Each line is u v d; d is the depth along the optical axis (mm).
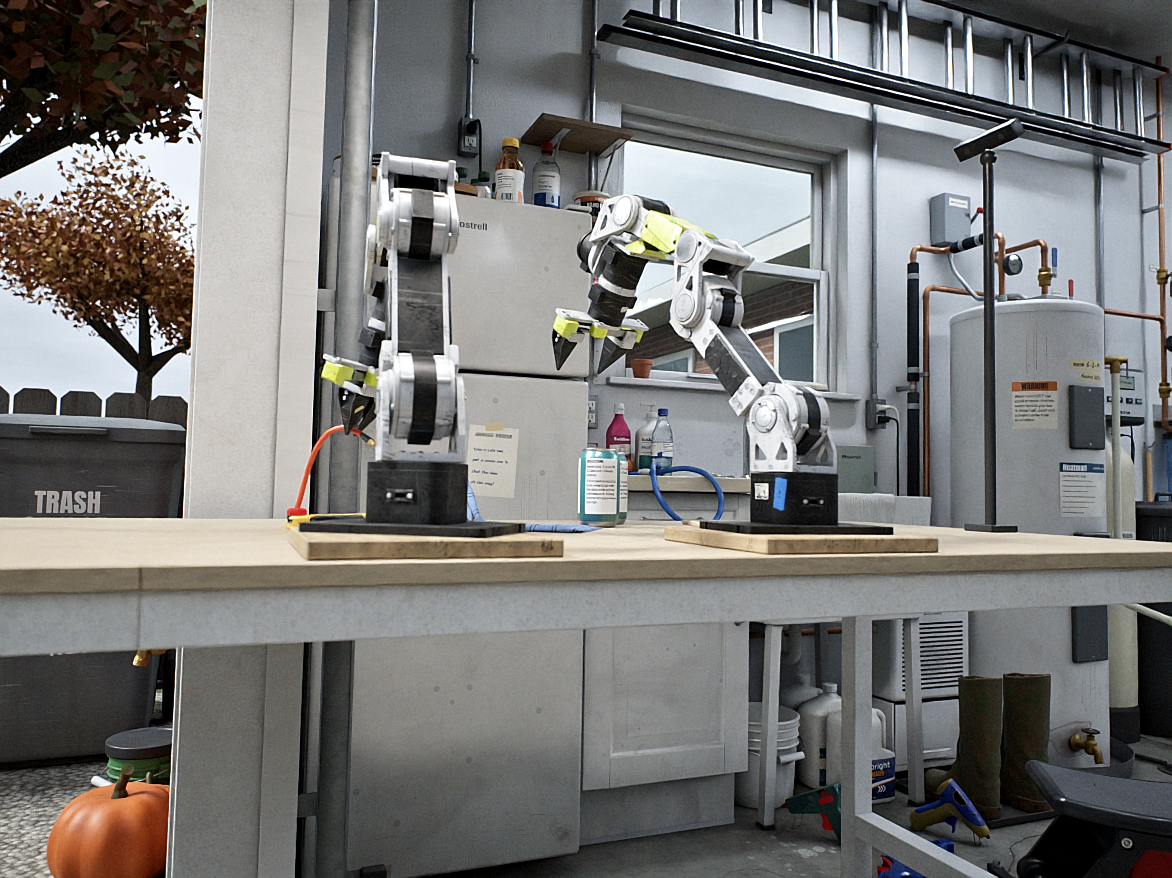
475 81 2647
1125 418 3180
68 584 618
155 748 2203
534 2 2732
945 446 3285
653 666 2148
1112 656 3109
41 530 1004
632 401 2797
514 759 1926
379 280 1150
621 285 1251
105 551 742
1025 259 3488
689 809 2238
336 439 1586
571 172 2753
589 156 2758
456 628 732
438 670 1872
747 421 1024
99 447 2623
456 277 1927
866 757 1778
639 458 2666
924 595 923
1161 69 3621
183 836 1404
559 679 1975
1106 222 3678
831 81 3035
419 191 894
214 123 1471
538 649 1959
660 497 2043
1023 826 2301
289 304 1492
